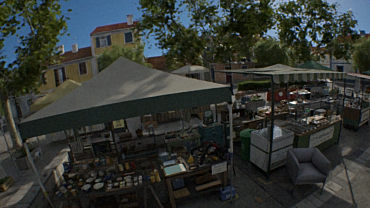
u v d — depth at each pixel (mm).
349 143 4236
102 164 2932
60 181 3939
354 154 3620
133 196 3242
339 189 2641
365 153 3497
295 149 3214
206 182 3387
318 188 2864
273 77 2833
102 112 1966
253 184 3456
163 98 2167
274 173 3695
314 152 3027
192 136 4720
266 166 3535
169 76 2735
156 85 2475
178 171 2849
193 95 2281
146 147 4699
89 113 1916
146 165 3123
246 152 4382
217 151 3211
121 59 3131
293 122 4116
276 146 3483
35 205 2537
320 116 4569
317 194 2720
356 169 3023
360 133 4692
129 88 2434
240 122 5139
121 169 3056
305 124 3927
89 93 2307
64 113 1814
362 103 4763
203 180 3372
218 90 2377
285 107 6100
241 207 2872
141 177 2826
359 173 2856
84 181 2768
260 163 3740
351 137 4571
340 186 2709
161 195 3298
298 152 3153
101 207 3061
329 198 2517
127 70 2908
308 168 2839
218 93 2387
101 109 1956
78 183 2673
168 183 2815
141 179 2726
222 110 5348
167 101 2189
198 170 2891
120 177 2815
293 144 3717
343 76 3665
